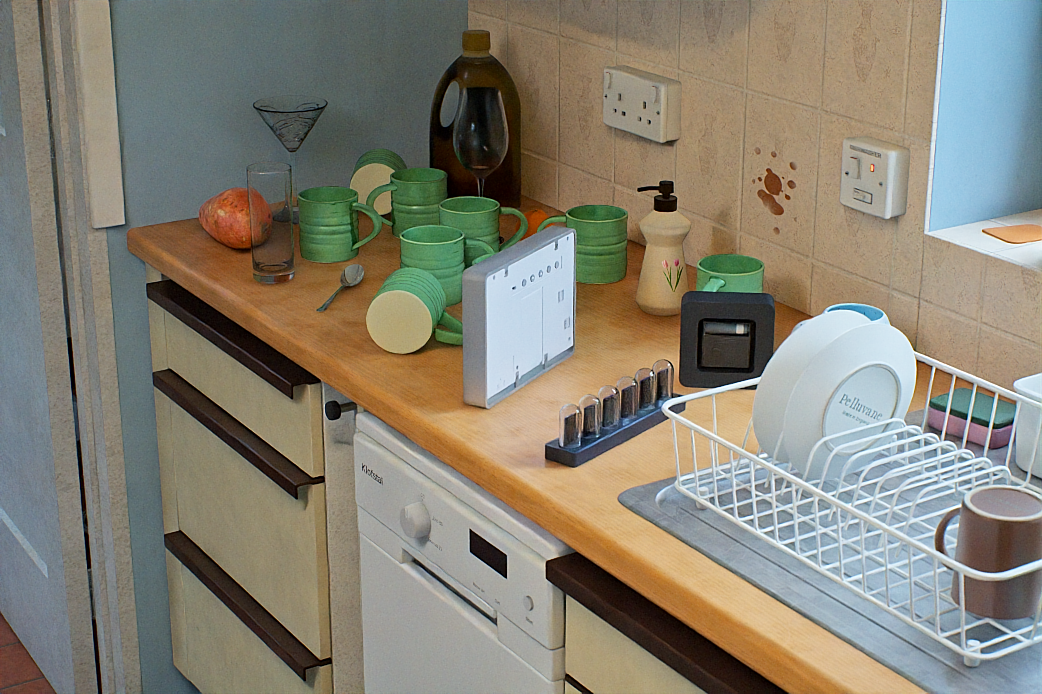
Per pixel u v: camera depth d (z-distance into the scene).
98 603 3.086
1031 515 1.627
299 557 2.574
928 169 2.233
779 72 2.431
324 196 2.735
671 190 2.435
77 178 2.815
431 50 3.053
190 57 2.829
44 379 2.998
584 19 2.787
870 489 1.965
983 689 1.581
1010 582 1.632
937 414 2.088
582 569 1.928
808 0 2.358
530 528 2.001
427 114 3.084
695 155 2.617
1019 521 1.615
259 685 2.797
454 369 2.284
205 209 2.762
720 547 1.817
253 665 2.803
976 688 1.583
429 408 2.164
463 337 2.138
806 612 1.692
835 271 2.410
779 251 2.499
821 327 1.887
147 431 2.974
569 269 2.281
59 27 2.756
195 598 2.967
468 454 2.052
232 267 2.669
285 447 2.545
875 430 1.908
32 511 3.282
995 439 2.038
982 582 1.640
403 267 2.498
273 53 2.902
